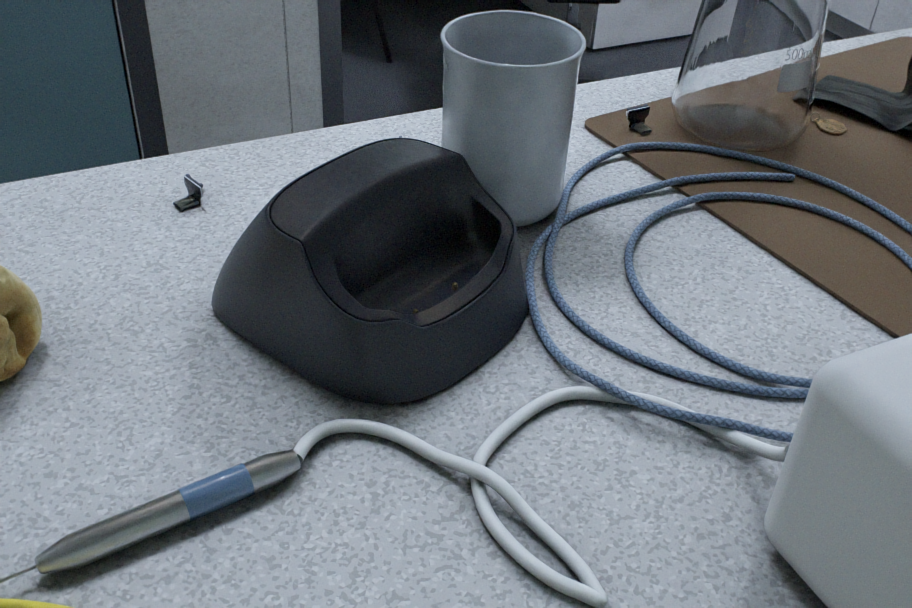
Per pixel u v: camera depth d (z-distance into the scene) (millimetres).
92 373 413
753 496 372
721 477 380
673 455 388
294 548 344
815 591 326
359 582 334
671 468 382
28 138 1565
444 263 448
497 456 384
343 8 3161
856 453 291
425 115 619
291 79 1704
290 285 398
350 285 409
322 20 1663
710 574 342
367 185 414
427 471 376
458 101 477
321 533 350
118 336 433
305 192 411
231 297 429
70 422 389
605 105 641
